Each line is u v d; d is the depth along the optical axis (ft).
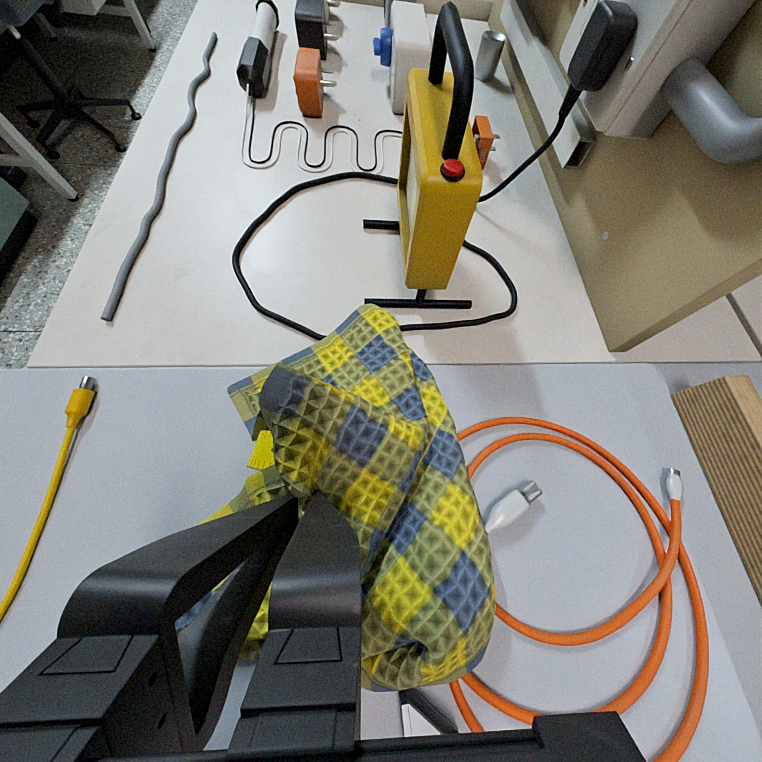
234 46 1.307
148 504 0.548
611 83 0.676
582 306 0.938
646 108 0.678
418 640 0.411
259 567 0.330
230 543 0.257
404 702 0.433
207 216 0.915
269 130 1.108
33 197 3.942
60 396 0.604
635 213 0.784
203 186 0.962
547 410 0.711
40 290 3.438
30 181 4.041
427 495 0.532
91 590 0.190
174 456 0.584
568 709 0.499
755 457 0.597
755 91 0.539
